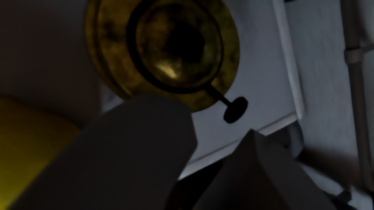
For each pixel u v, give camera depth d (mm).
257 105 255
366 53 295
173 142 63
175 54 152
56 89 172
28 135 139
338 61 333
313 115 426
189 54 156
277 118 272
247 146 95
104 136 52
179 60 155
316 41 349
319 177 498
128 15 150
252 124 257
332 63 343
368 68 302
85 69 177
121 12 148
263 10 234
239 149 102
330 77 357
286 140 538
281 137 550
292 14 363
